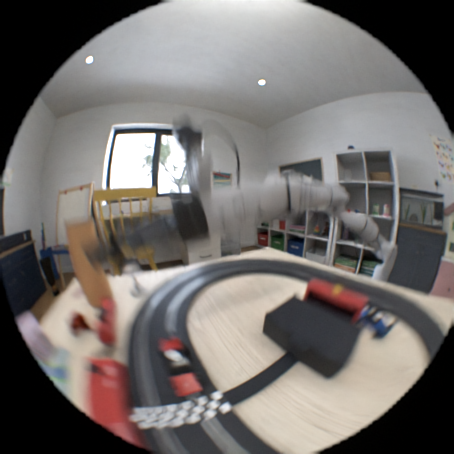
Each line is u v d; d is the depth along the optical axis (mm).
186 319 212
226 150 2081
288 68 739
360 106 771
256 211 186
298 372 101
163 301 256
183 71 800
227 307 265
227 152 2097
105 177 1225
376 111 602
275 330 163
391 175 733
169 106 1406
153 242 100
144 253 97
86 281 162
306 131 1699
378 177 809
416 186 454
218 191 162
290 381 89
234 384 96
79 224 154
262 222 2633
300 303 197
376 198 1035
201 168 132
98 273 195
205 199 152
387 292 177
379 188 957
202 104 1581
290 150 2072
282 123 2054
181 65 689
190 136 138
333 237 1328
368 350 81
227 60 709
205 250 1506
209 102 1548
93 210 969
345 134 1173
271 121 2106
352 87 613
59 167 633
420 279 347
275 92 1261
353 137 1088
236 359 139
